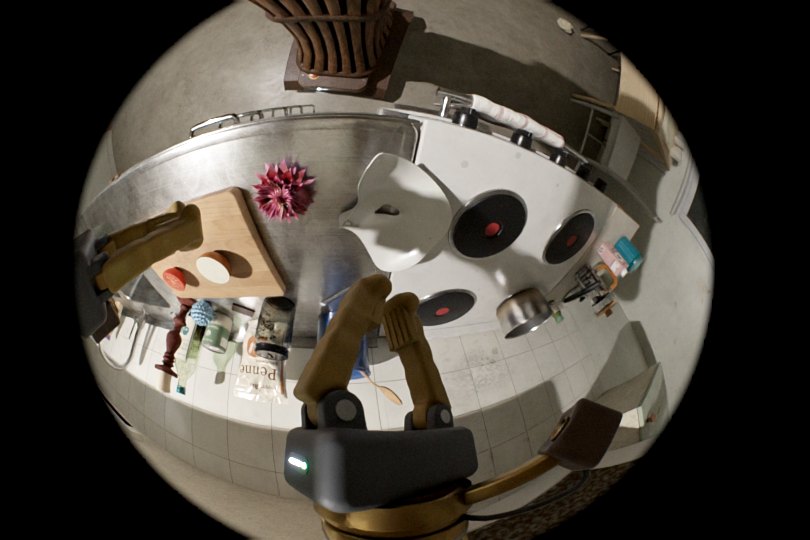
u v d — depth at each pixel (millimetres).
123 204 123
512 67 571
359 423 60
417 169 220
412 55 571
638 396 172
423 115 258
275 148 184
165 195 167
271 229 270
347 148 204
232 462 220
